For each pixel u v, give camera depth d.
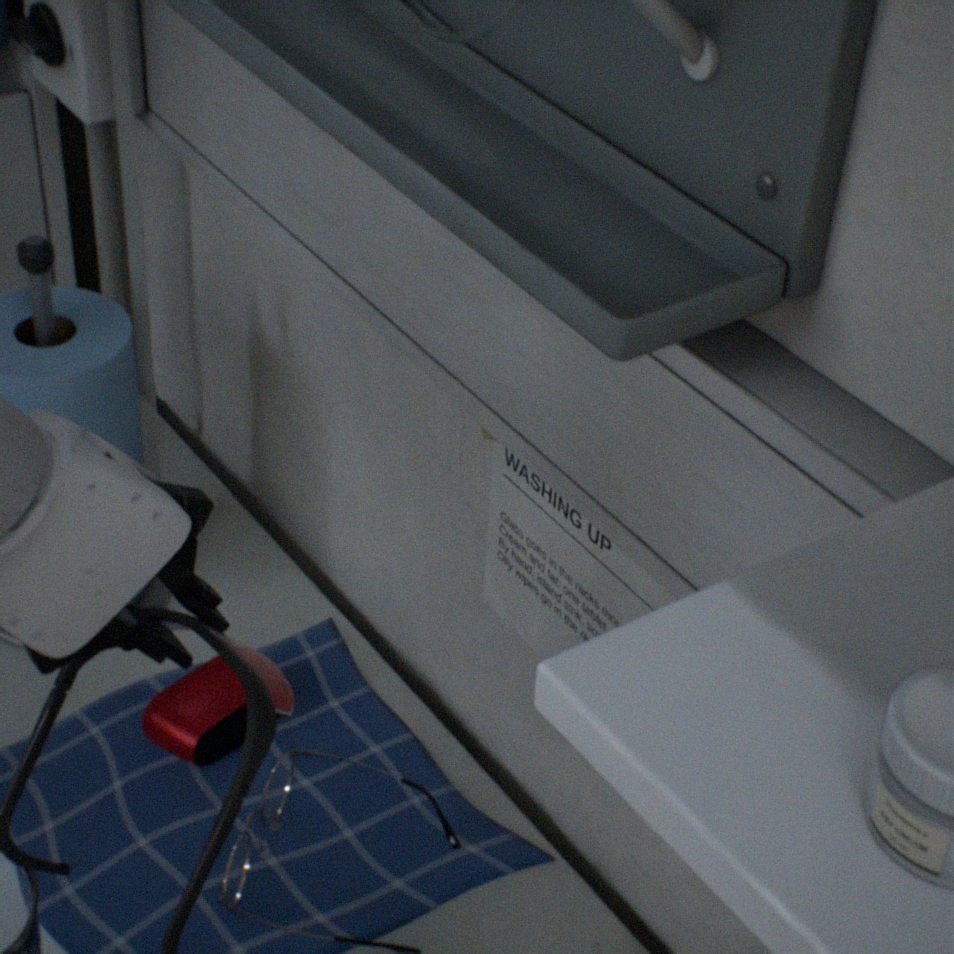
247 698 0.939
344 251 1.188
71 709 1.347
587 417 1.013
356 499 1.402
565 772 1.265
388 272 1.148
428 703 1.413
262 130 1.229
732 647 0.663
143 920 1.203
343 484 1.413
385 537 1.381
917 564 0.704
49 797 1.279
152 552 0.938
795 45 0.822
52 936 1.190
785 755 0.623
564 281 0.848
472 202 0.935
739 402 0.897
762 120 0.855
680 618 0.674
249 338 1.470
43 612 0.917
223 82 1.254
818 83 0.817
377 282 1.165
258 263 1.410
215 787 1.293
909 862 0.583
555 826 1.303
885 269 0.851
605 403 0.994
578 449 1.032
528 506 1.186
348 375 1.345
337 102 0.973
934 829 0.570
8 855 1.040
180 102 1.322
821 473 0.864
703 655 0.659
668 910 1.209
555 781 1.282
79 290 1.345
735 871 0.587
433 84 1.034
